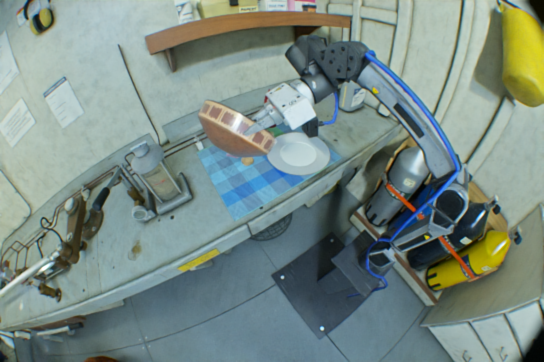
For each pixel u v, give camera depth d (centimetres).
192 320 79.9
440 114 58.4
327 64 23.4
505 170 30.8
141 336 68.5
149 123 79.9
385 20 56.7
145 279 44.1
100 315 72.3
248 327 77.1
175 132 91.3
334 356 59.2
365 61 19.7
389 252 33.8
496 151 34.6
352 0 64.9
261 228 60.8
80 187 71.4
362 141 78.9
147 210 57.7
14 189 36.8
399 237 31.7
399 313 66.3
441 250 54.3
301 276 93.8
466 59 32.5
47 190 56.2
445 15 28.2
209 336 73.5
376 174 117.9
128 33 46.6
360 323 69.4
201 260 53.2
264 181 68.2
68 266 44.4
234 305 86.4
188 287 94.2
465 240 40.8
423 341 46.9
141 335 69.0
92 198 70.9
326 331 69.8
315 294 85.5
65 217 63.1
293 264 99.4
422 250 68.0
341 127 87.5
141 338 67.5
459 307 36.1
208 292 92.1
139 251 51.8
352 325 69.8
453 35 31.5
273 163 71.0
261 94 105.5
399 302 70.9
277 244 110.3
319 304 81.2
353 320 71.7
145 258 50.2
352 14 70.1
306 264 98.3
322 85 27.4
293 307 83.1
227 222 58.1
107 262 48.2
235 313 83.1
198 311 83.9
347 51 19.4
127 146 79.1
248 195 64.6
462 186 14.8
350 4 68.0
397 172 70.5
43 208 57.1
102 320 69.9
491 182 40.7
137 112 72.6
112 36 43.0
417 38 50.0
